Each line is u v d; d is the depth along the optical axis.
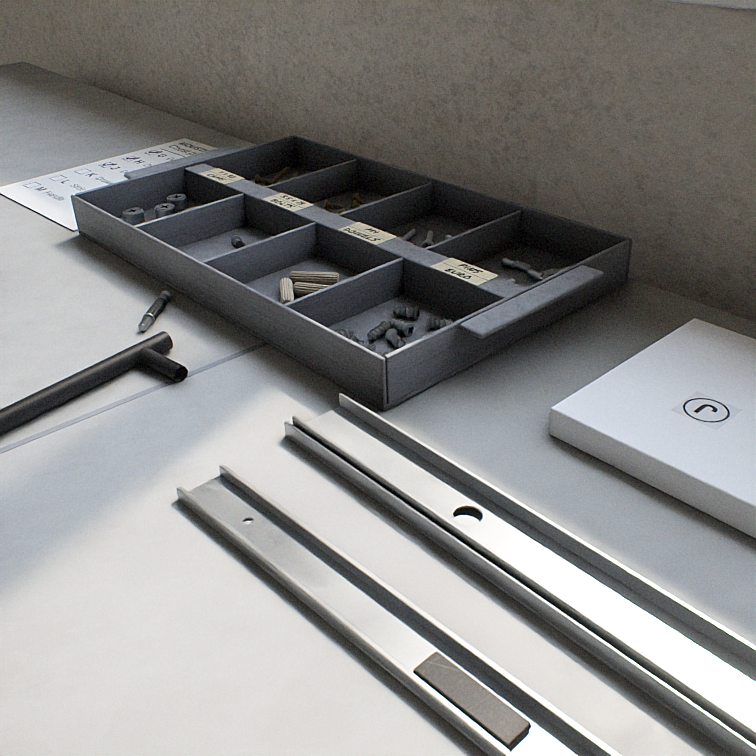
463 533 0.324
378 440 0.388
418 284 0.503
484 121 0.636
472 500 0.350
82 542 0.344
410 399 0.424
